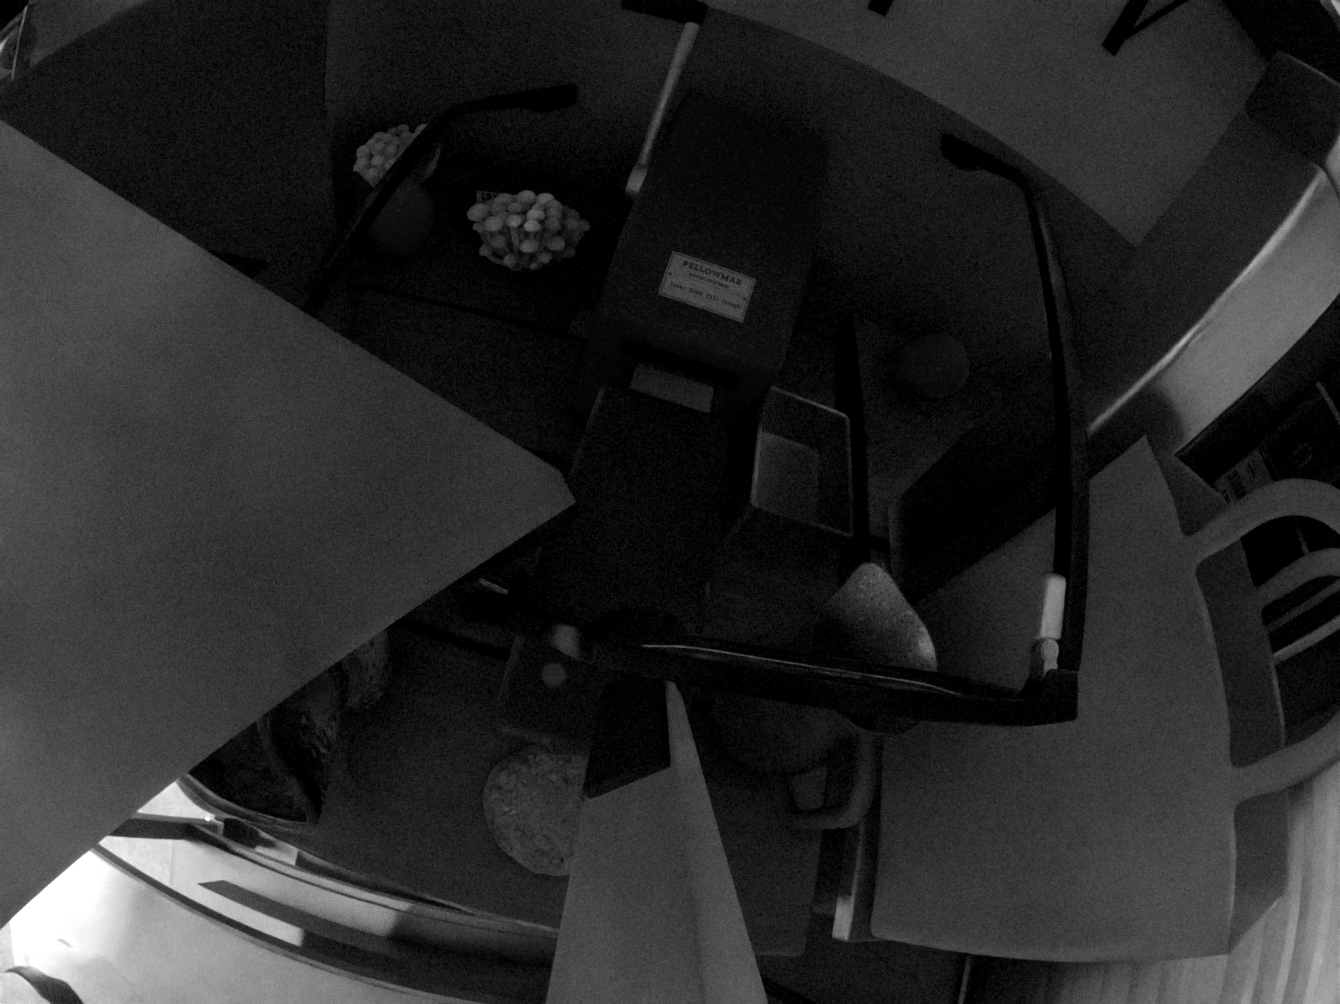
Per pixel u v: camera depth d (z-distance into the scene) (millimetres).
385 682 298
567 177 651
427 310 473
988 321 710
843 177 587
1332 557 134
